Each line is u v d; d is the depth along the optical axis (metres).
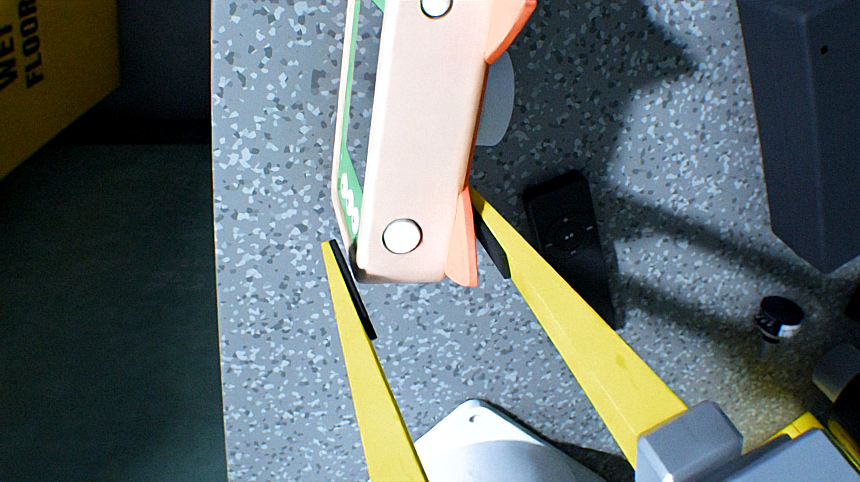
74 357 0.590
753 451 0.118
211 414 0.554
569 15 0.223
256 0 0.198
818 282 0.325
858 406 0.320
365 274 0.184
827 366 0.355
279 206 0.236
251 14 0.200
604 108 0.244
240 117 0.216
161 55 1.059
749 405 0.365
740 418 0.369
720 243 0.293
